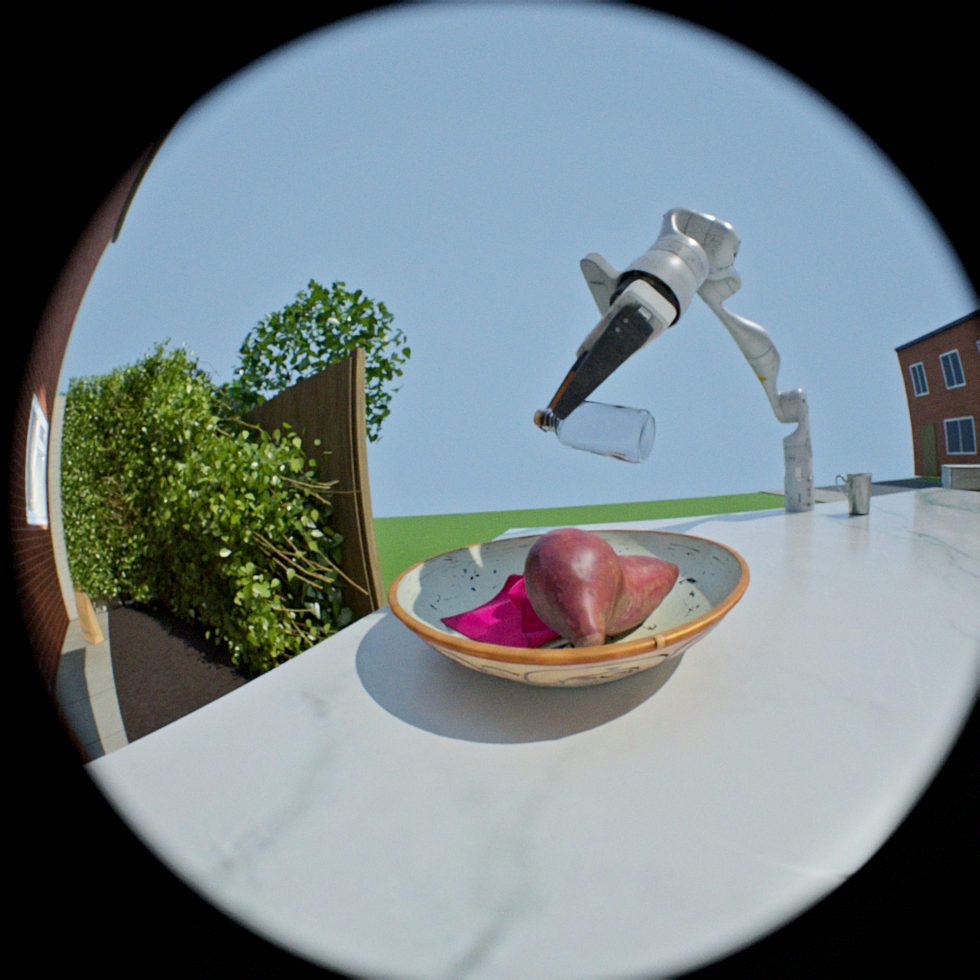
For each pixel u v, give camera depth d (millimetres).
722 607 139
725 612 136
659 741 119
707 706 134
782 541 406
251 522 1195
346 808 81
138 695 553
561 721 152
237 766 80
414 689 191
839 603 176
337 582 1673
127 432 1286
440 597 299
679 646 135
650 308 182
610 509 8161
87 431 989
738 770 81
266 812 60
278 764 95
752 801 59
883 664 81
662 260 218
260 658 1180
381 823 77
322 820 69
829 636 143
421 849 66
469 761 124
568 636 147
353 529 1665
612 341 194
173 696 727
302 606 1455
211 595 1213
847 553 270
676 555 318
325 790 88
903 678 57
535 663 129
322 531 1662
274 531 1240
